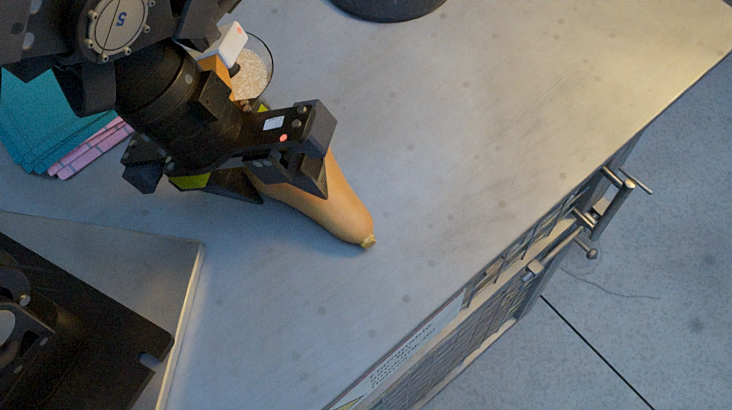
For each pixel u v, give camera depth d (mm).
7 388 489
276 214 618
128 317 563
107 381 546
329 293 592
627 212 1709
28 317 463
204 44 461
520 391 1568
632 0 687
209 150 489
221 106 475
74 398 542
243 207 622
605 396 1560
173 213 621
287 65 671
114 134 645
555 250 1026
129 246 594
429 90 658
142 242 595
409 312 585
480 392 1570
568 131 639
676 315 1618
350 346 576
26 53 352
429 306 586
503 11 686
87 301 569
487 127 643
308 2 696
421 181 626
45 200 629
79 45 362
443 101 653
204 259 606
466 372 1586
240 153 502
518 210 614
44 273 578
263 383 568
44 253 594
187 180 517
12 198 630
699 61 661
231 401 563
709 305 1625
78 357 550
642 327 1611
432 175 628
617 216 1706
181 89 459
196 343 580
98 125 638
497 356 1597
